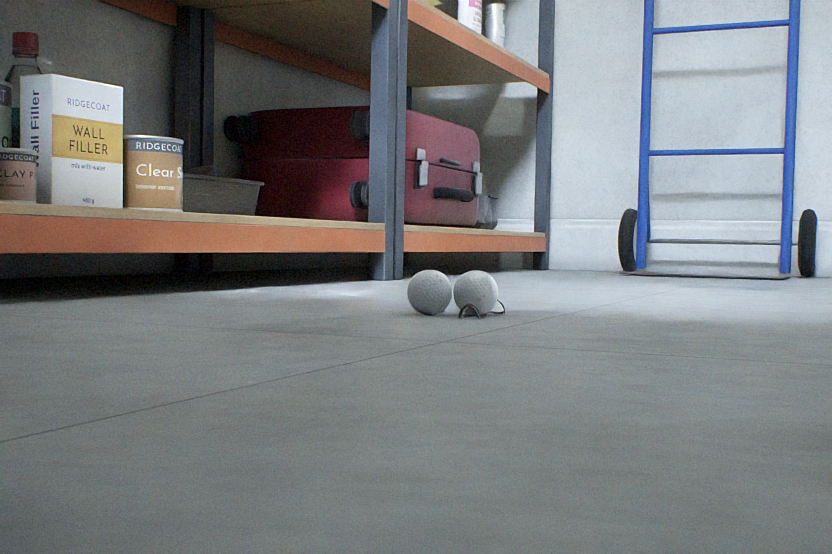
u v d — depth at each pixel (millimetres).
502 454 325
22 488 270
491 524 244
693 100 2633
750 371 556
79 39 1699
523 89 2814
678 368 564
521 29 2810
